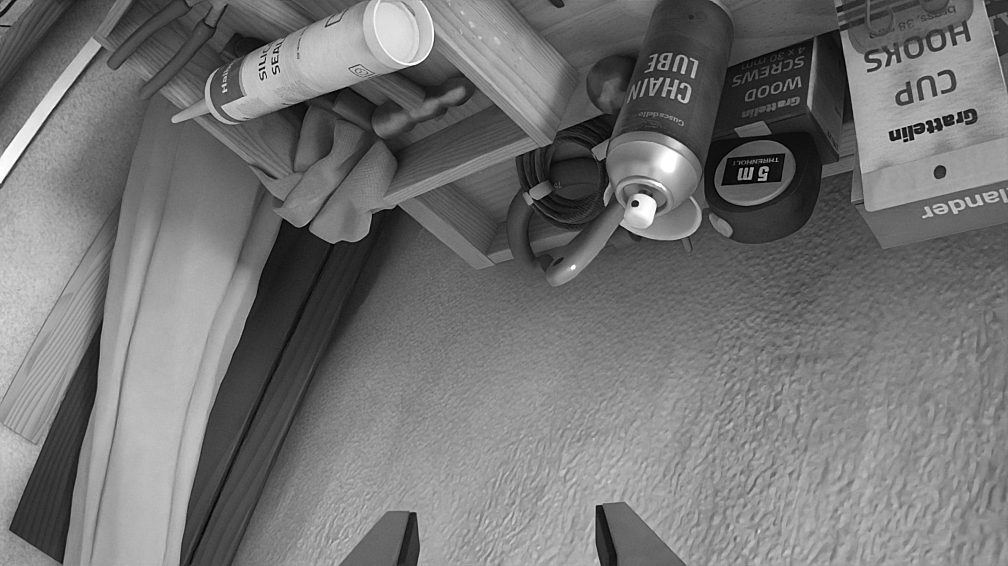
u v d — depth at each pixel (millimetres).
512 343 827
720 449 570
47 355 1016
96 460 877
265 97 564
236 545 958
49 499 955
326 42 497
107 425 887
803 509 489
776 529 495
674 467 590
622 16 541
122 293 912
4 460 964
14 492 965
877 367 509
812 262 607
